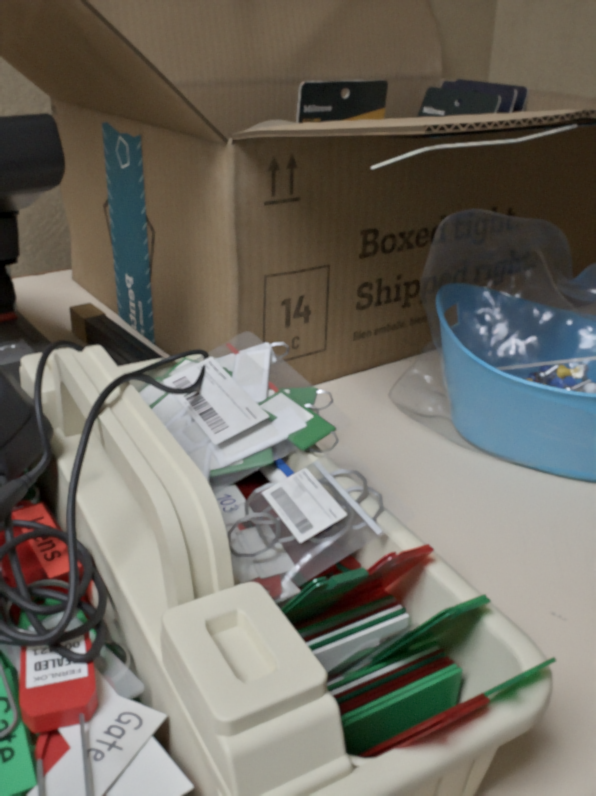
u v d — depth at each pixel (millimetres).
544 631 324
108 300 654
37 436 308
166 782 200
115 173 570
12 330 566
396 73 854
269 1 750
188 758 211
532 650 234
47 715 213
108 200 595
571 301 676
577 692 294
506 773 262
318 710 191
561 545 378
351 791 190
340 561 323
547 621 330
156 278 555
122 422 261
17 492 274
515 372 509
